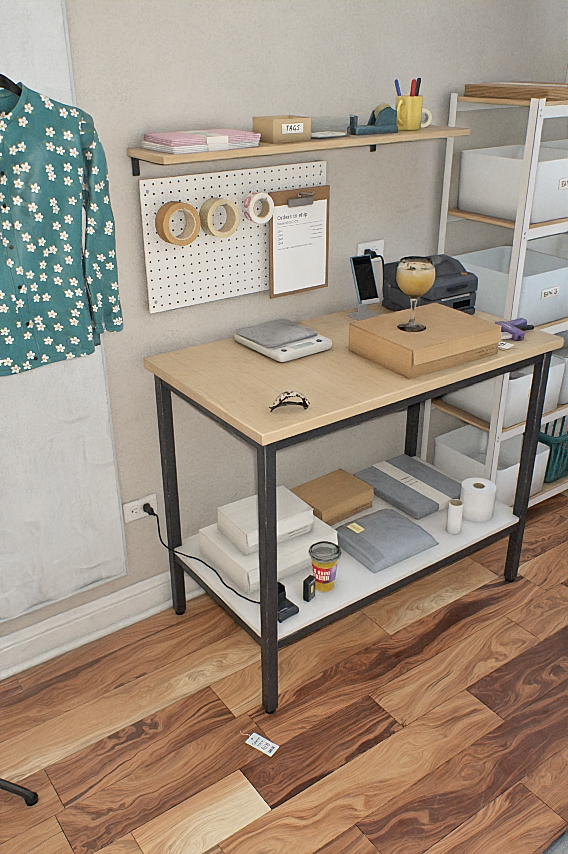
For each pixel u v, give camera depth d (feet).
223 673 7.740
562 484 10.420
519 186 8.103
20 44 5.792
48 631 7.867
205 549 7.930
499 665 7.823
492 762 6.773
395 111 7.499
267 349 7.254
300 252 7.881
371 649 8.036
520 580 9.051
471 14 8.258
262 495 6.238
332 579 7.420
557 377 9.382
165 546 7.914
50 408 6.987
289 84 7.291
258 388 6.648
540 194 8.029
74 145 5.848
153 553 8.348
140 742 6.983
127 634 8.255
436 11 7.978
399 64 7.944
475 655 7.951
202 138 6.335
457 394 9.622
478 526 8.466
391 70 7.913
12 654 7.701
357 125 7.522
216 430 8.252
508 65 8.831
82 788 6.555
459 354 7.056
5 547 7.190
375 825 6.234
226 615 8.522
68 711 7.310
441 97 8.424
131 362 7.365
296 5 7.046
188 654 7.985
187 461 8.174
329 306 8.555
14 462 6.974
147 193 6.785
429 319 7.397
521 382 9.000
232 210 7.107
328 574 7.359
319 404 6.351
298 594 7.439
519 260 8.203
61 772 6.700
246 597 7.403
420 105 7.704
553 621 8.410
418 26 7.914
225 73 6.882
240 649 8.044
